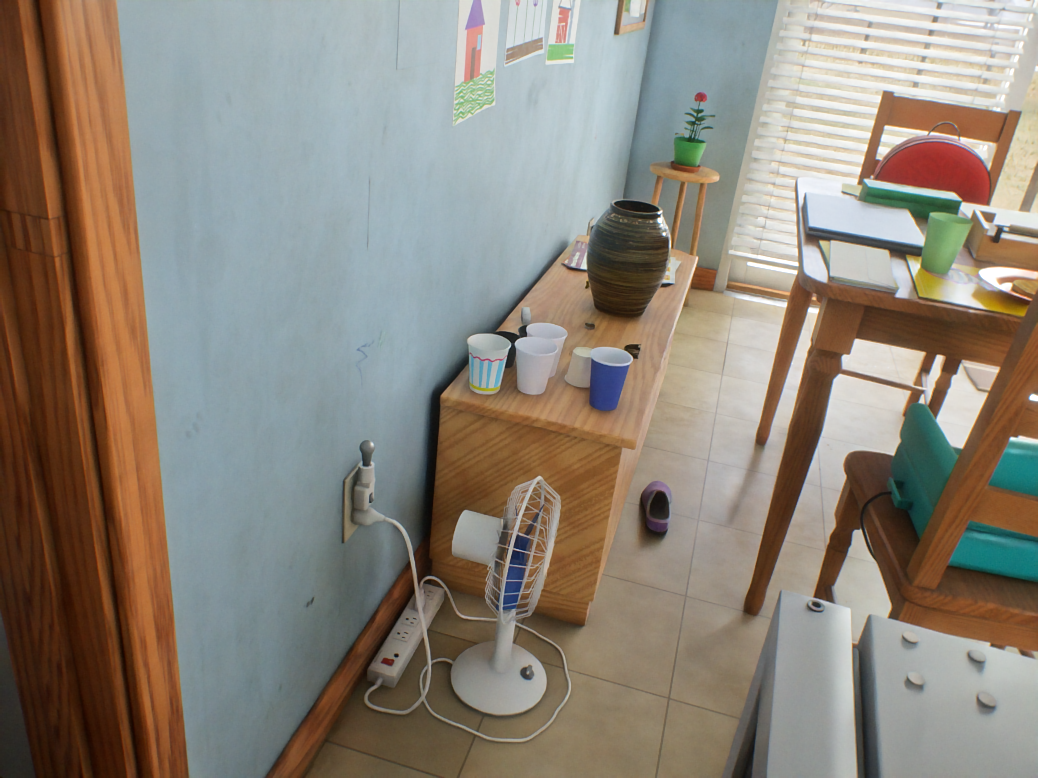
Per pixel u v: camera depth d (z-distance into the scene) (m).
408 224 1.294
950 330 1.466
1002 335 1.447
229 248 0.843
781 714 0.417
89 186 0.622
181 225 0.761
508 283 1.989
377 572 1.517
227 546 0.970
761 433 2.468
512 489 1.616
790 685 0.435
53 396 0.683
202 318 0.824
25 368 0.678
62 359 0.664
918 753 0.404
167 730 0.900
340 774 1.348
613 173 3.209
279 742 1.248
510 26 1.569
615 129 3.024
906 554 1.269
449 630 1.661
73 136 0.598
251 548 1.028
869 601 1.891
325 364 1.117
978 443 1.066
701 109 3.240
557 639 1.673
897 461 1.439
